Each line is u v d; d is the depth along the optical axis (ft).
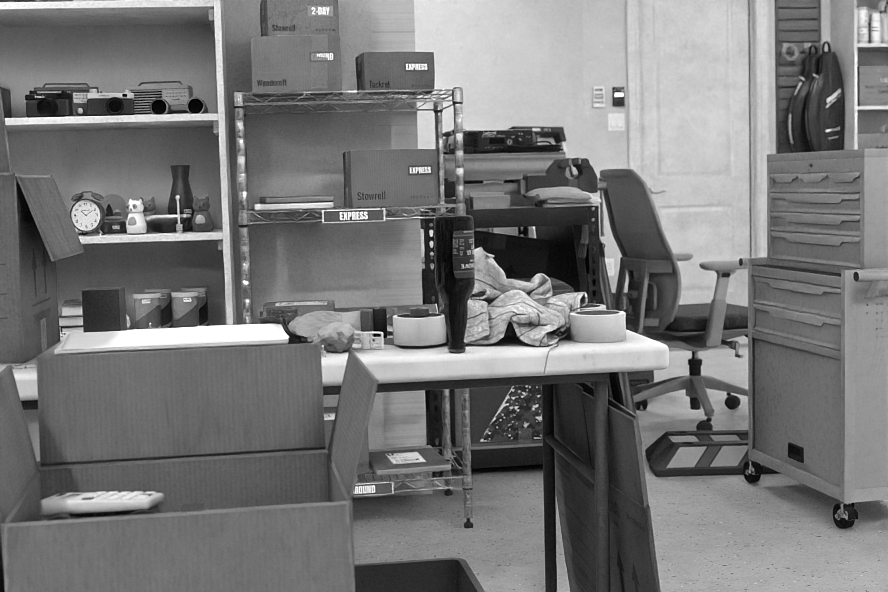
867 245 11.699
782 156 13.183
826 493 12.158
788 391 12.917
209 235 11.885
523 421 14.680
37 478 5.752
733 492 13.436
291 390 6.041
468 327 7.255
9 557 4.794
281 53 12.001
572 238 15.832
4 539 4.836
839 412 11.929
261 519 4.976
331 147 13.323
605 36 27.518
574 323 7.287
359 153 12.224
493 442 14.651
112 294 7.870
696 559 11.116
